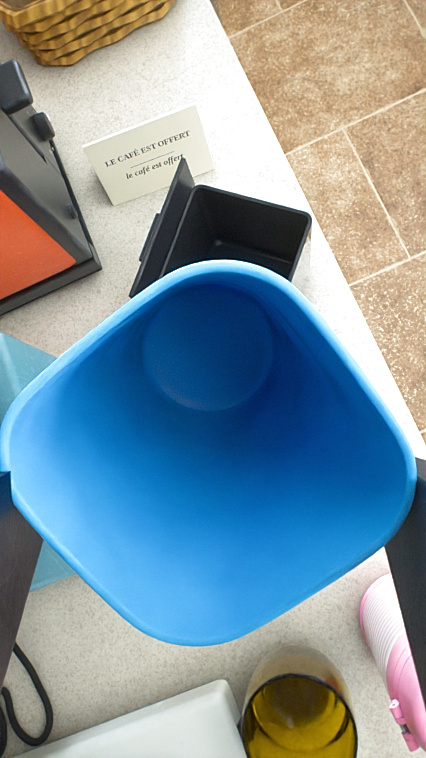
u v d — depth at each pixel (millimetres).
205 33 555
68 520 108
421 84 1463
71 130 562
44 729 470
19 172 378
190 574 123
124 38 569
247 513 138
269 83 1535
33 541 111
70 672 479
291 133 1501
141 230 533
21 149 410
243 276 93
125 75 562
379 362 477
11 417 94
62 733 472
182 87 549
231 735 410
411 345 1363
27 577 107
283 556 116
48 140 509
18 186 373
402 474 99
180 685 463
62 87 572
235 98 538
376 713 436
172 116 475
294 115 1508
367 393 93
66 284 524
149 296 89
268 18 1569
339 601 453
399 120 1458
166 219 393
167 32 562
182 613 113
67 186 539
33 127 484
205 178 530
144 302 89
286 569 112
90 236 529
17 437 99
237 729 416
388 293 1392
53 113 569
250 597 112
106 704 470
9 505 97
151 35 564
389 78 1480
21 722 479
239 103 537
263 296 131
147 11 546
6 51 590
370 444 113
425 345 1358
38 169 436
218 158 531
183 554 129
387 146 1452
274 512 131
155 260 398
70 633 484
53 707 477
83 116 563
